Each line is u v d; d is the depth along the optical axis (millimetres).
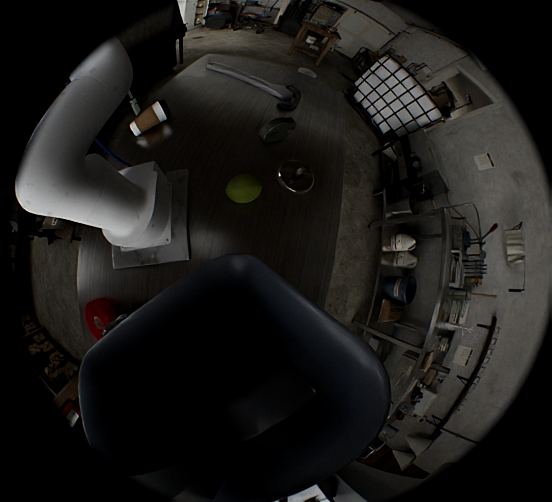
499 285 429
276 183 347
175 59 633
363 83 1235
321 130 399
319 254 378
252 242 328
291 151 362
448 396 462
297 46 1213
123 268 231
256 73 331
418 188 1207
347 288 1464
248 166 327
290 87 348
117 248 213
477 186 680
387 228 1391
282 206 351
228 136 310
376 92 1210
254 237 329
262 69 338
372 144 1737
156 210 196
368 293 1568
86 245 185
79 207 59
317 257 376
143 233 183
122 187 119
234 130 315
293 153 364
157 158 255
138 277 244
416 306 1319
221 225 308
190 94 265
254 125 331
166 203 237
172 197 258
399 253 1354
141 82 524
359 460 488
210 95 286
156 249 247
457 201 962
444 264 709
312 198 377
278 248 346
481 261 531
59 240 471
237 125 317
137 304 239
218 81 290
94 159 62
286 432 51
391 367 1301
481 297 604
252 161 330
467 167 755
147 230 189
